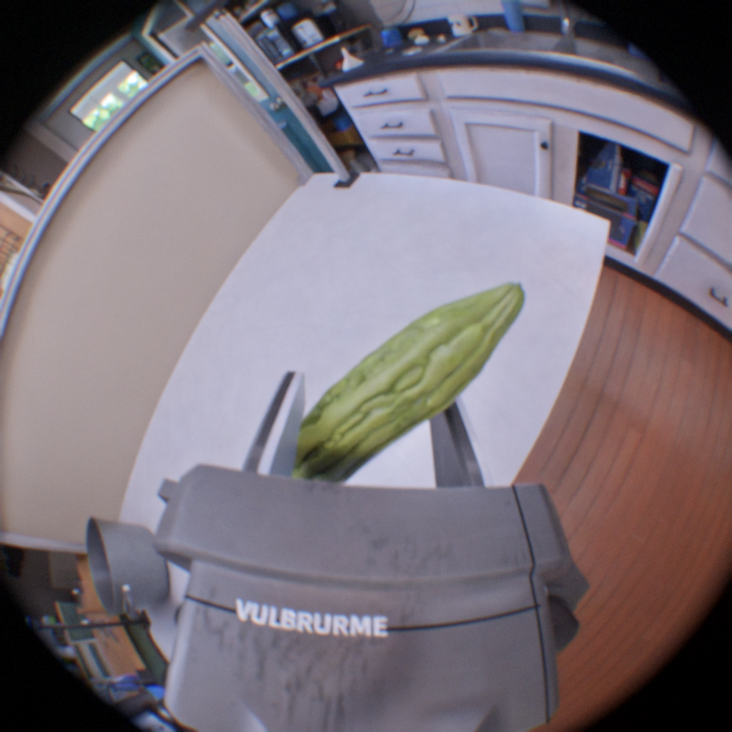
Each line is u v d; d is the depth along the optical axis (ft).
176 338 2.347
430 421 0.412
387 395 0.321
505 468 1.087
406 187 1.888
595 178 2.277
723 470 1.464
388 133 3.142
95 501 2.020
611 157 1.895
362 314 1.656
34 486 1.332
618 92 0.875
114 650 1.692
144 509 2.088
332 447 0.352
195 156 1.658
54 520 1.544
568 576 1.894
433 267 1.557
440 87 2.063
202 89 1.300
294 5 1.924
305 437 0.369
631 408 2.524
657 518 1.898
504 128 2.152
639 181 1.890
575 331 1.116
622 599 1.714
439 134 2.777
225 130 1.699
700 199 0.990
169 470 2.035
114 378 1.951
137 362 2.100
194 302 2.348
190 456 1.949
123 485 2.310
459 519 0.184
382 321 1.583
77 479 1.797
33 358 1.218
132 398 2.168
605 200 2.469
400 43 2.358
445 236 1.593
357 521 0.181
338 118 4.344
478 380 1.261
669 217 1.528
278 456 0.280
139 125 1.138
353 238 1.914
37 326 1.186
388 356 0.322
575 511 2.501
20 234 0.925
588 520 2.383
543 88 1.379
